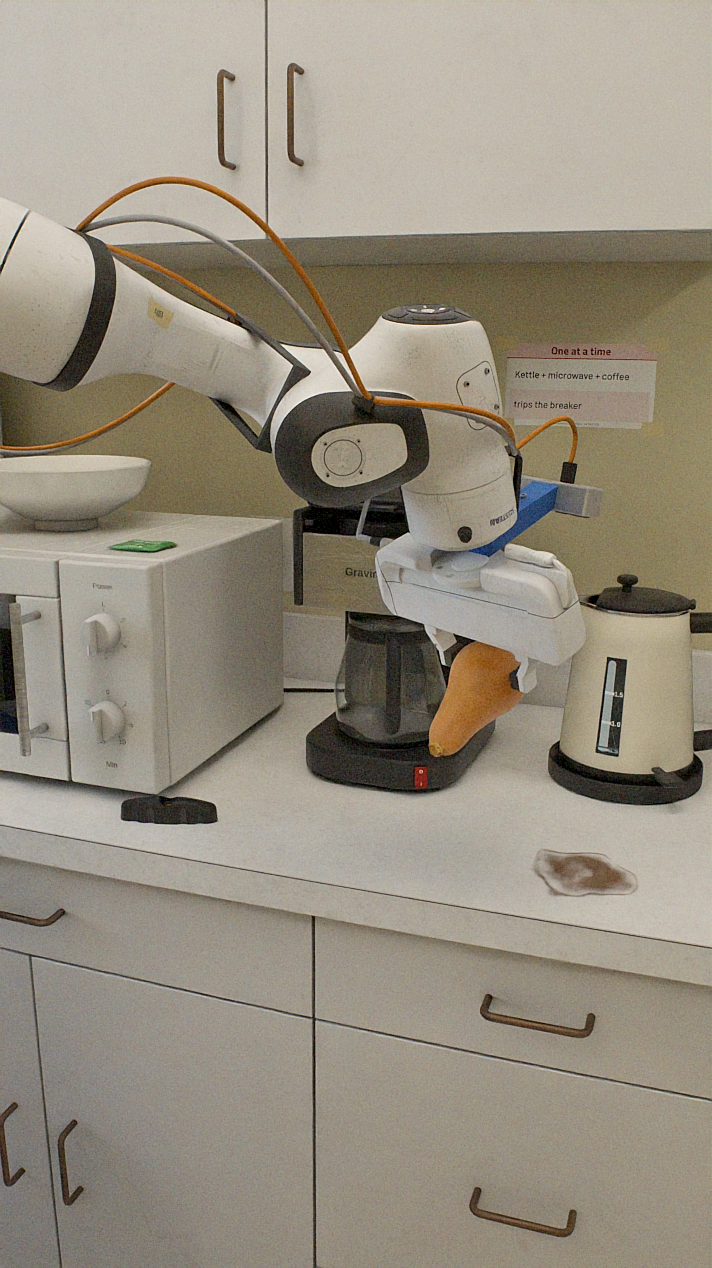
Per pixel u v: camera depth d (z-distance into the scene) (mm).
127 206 1226
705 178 1022
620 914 930
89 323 694
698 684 1427
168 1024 1114
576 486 893
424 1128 1039
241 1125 1115
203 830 1091
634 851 1053
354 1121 1065
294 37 1118
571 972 947
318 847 1056
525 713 1473
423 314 751
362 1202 1087
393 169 1118
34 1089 1204
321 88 1122
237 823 1109
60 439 1684
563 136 1056
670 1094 944
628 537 1432
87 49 1197
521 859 1035
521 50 1049
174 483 1636
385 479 765
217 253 1321
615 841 1075
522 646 844
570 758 1214
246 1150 1121
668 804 1168
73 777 1172
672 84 1012
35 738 1178
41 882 1126
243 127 1159
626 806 1162
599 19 1019
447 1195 1050
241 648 1314
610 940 906
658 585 1433
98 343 704
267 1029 1073
